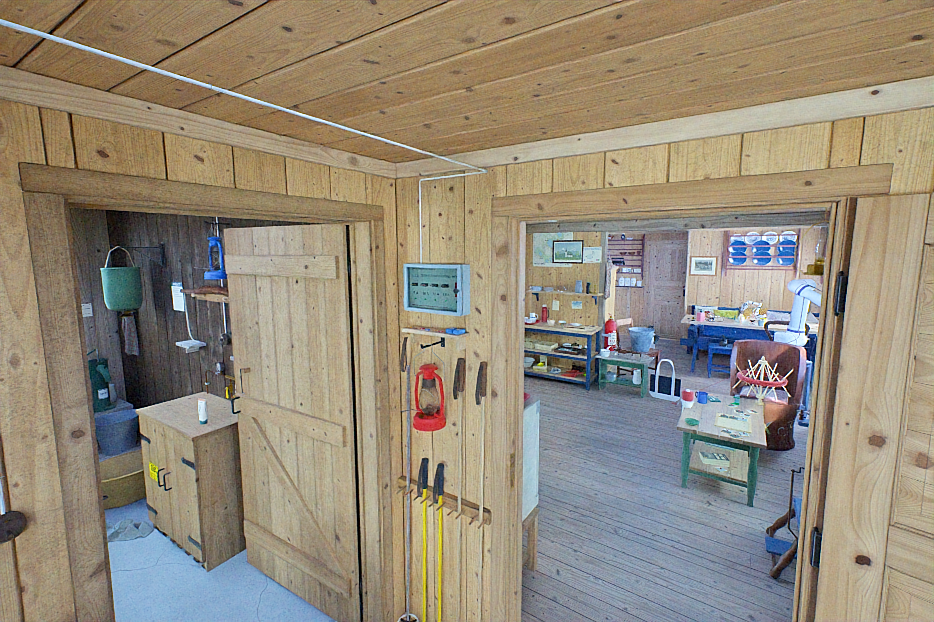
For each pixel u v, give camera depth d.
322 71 0.877
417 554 1.997
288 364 2.061
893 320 0.945
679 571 2.407
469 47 0.774
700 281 7.475
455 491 1.826
